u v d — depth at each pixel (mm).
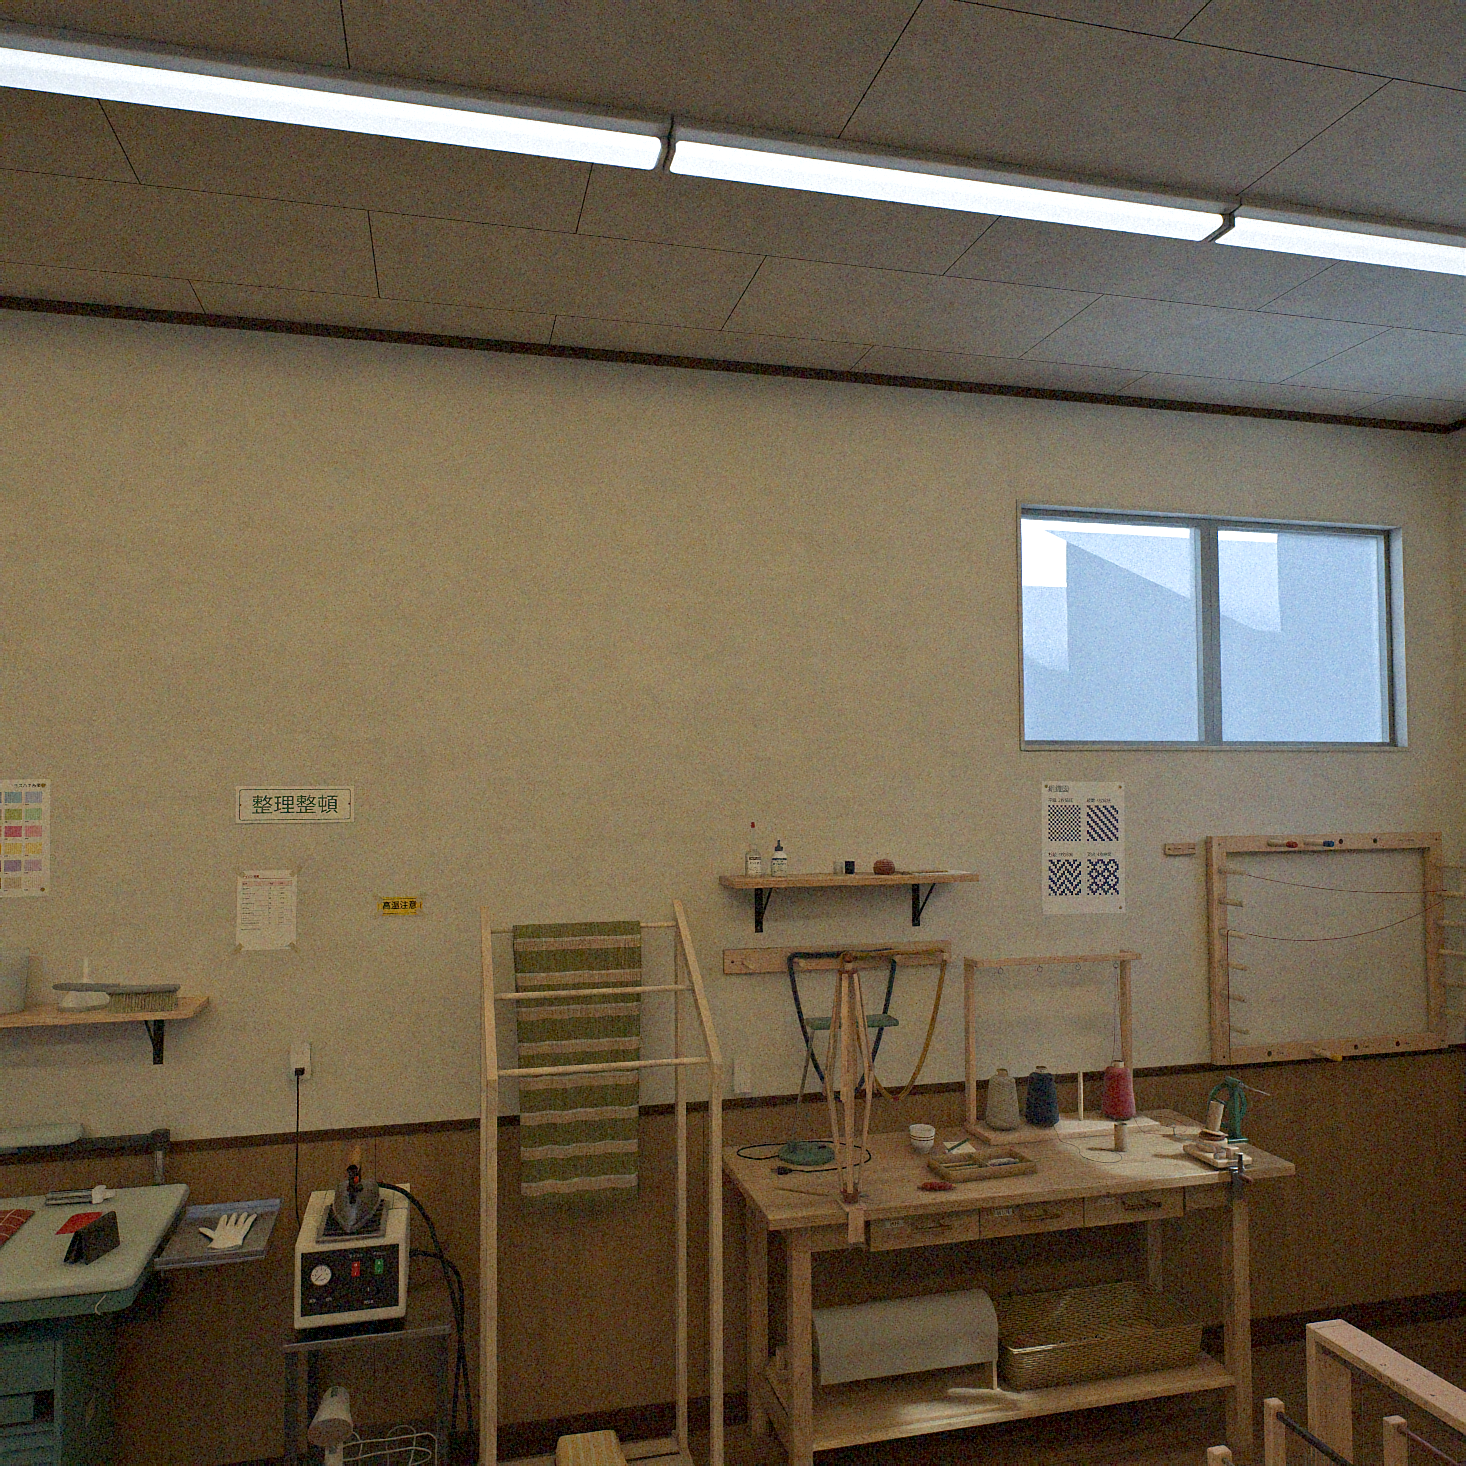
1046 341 3209
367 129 2069
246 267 2725
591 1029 3020
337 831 3035
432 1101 3069
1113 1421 3240
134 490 2943
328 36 1888
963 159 2258
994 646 3531
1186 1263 3617
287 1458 2460
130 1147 2878
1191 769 3688
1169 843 3643
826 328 3109
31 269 2729
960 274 2784
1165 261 2721
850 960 2794
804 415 3404
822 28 1875
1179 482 3717
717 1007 3272
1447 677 3954
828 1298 3322
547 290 2861
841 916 3375
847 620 3414
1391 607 3961
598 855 3204
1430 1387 1506
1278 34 1897
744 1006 3292
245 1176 2948
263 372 3031
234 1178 2941
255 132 2164
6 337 2883
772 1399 3038
